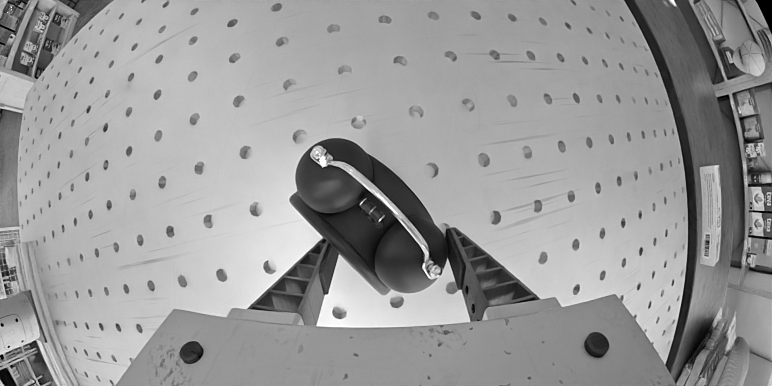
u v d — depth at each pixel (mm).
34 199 238
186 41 208
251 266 212
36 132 233
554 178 193
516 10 185
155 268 220
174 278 218
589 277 193
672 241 178
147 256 220
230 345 50
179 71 210
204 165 224
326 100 203
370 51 198
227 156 210
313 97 203
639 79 172
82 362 243
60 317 242
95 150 221
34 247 242
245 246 212
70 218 229
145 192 217
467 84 195
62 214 230
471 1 189
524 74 190
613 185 187
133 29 212
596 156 187
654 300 184
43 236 237
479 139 197
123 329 228
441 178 200
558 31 182
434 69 196
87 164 223
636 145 180
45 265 240
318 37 200
